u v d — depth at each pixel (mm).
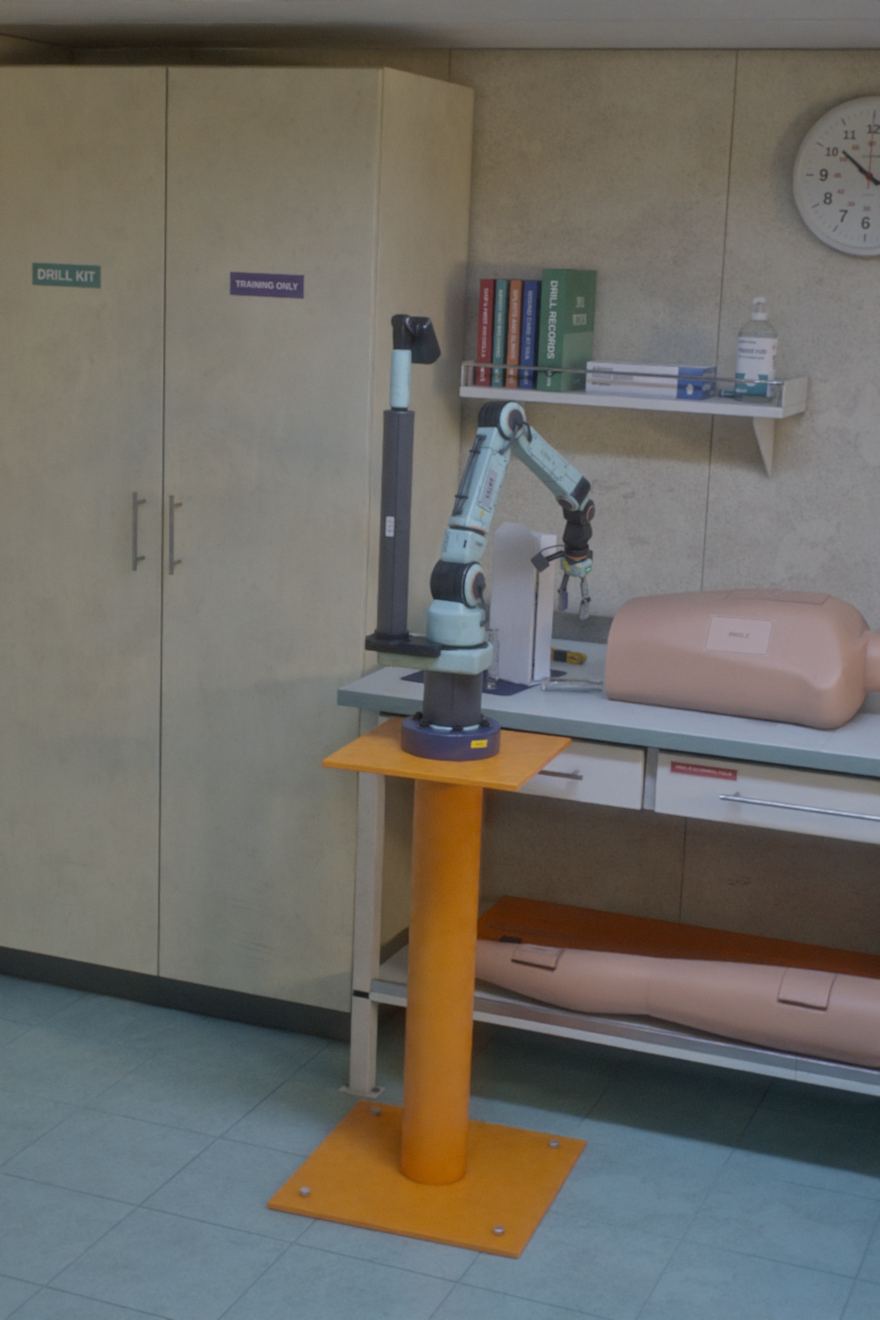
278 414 3850
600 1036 3653
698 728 3484
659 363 3969
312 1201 3406
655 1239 3348
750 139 3913
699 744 3437
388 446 3246
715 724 3519
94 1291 3115
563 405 4153
